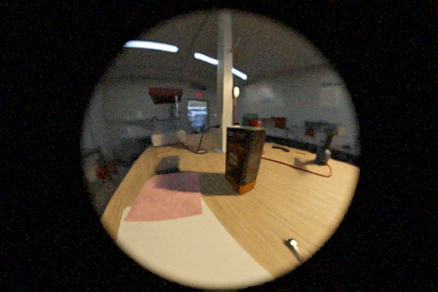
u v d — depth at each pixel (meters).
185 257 0.072
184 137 0.809
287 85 1.690
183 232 0.112
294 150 0.613
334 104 0.910
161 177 0.263
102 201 0.597
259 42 0.894
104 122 1.292
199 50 1.184
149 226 0.106
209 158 0.466
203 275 0.051
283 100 1.924
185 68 1.780
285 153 0.542
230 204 0.187
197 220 0.140
